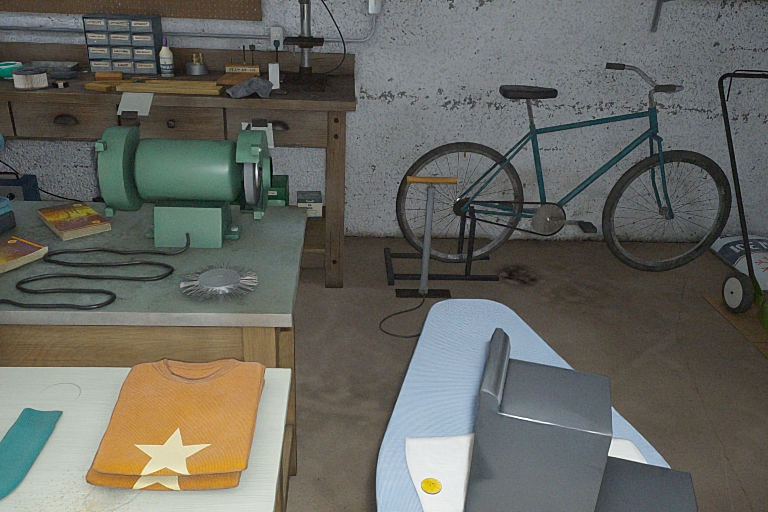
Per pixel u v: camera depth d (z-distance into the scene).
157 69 3.031
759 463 2.129
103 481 0.869
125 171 1.362
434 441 0.841
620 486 0.625
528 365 0.635
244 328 1.246
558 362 1.022
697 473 2.075
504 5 3.175
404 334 2.753
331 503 1.900
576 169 3.553
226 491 0.883
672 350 2.729
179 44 3.172
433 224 3.650
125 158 1.361
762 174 3.626
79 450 0.941
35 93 2.601
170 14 3.082
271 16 3.136
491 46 3.257
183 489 0.871
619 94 3.395
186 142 1.401
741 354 2.723
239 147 1.367
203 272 1.333
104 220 1.511
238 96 2.662
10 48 3.113
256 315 1.195
